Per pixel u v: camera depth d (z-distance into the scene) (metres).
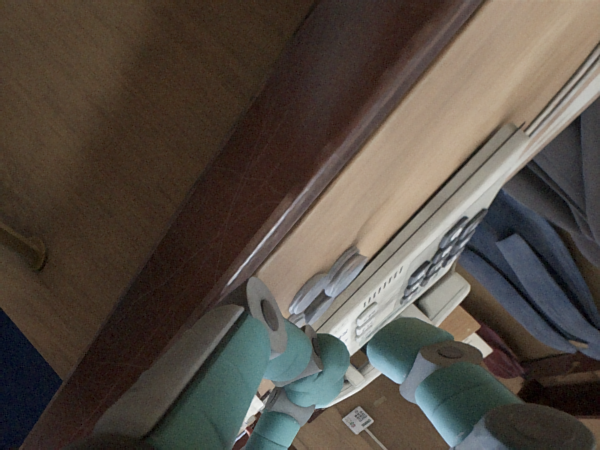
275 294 0.114
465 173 0.157
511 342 1.203
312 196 0.076
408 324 0.104
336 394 0.112
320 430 1.982
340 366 0.099
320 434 1.988
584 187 0.583
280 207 0.074
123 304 0.094
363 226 0.124
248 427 0.479
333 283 0.141
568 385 1.126
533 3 0.076
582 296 0.812
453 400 0.082
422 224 0.170
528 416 0.067
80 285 0.131
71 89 0.115
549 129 0.304
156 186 0.111
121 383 0.100
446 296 0.278
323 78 0.066
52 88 0.117
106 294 0.127
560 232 0.794
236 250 0.079
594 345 0.862
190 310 0.087
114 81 0.109
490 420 0.069
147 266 0.089
